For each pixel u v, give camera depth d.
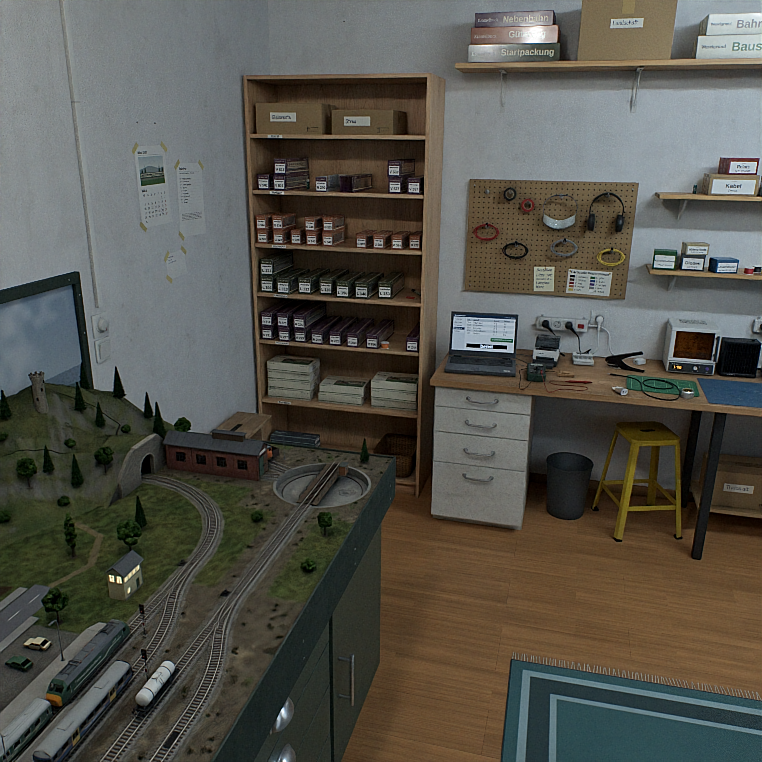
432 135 3.282
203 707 1.259
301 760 1.720
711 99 3.211
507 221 3.584
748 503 3.403
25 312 2.166
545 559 3.249
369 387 3.876
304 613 1.525
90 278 2.453
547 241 3.563
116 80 2.490
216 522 1.861
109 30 2.430
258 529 1.845
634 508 3.372
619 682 2.504
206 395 3.337
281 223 3.542
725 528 3.527
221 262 3.360
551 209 3.512
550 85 3.364
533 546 3.352
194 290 3.141
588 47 3.071
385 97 3.551
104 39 2.409
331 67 3.598
